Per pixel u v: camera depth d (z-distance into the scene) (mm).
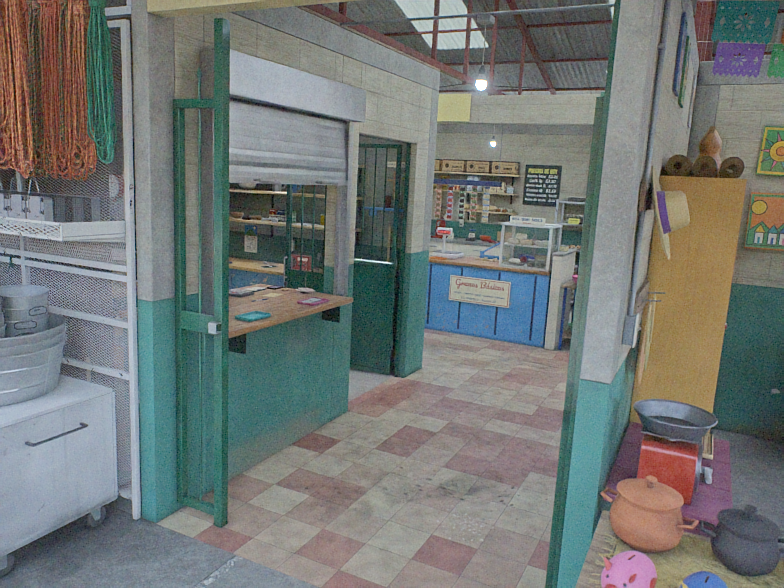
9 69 2606
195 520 3257
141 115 2873
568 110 6621
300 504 3469
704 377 2791
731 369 4817
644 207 2168
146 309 3031
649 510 1783
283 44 3638
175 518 3266
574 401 2288
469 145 10254
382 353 5809
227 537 3121
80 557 2903
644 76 1922
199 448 3217
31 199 2770
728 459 2552
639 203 2135
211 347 3418
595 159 2201
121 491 3256
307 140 3870
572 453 2184
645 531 1781
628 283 2206
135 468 3181
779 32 7114
